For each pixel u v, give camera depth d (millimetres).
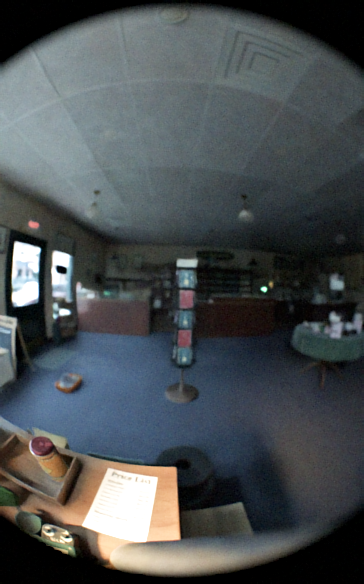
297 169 1522
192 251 6559
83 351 2887
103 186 2256
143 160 1723
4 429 250
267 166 1636
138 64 453
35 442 200
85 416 1255
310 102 542
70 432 983
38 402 1215
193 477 488
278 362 2626
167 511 167
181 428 1278
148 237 5450
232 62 407
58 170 1607
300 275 6816
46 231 2745
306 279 6691
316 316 4464
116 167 1808
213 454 944
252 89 627
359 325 1494
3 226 1594
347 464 390
